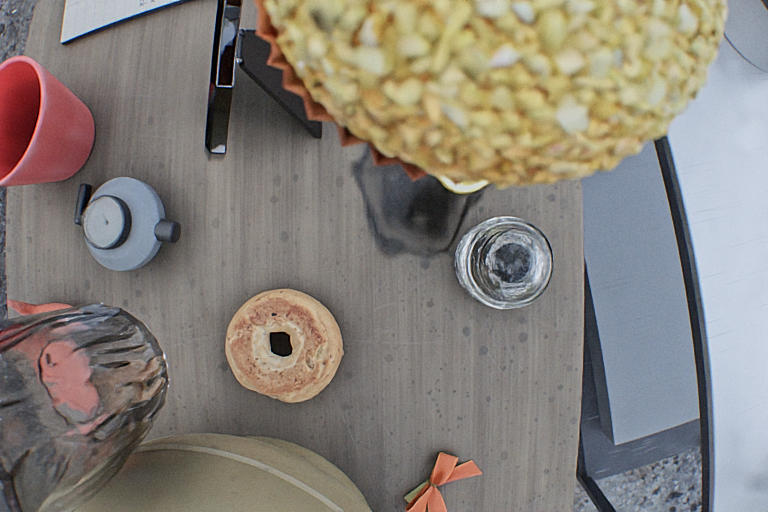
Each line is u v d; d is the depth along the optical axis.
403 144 0.081
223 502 0.238
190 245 0.410
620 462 1.172
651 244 1.060
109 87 0.414
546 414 0.392
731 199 0.457
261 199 0.405
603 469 1.176
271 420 0.408
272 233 0.405
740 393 0.460
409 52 0.062
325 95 0.085
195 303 0.411
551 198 0.388
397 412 0.401
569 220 0.388
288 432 0.408
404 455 0.401
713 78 0.455
